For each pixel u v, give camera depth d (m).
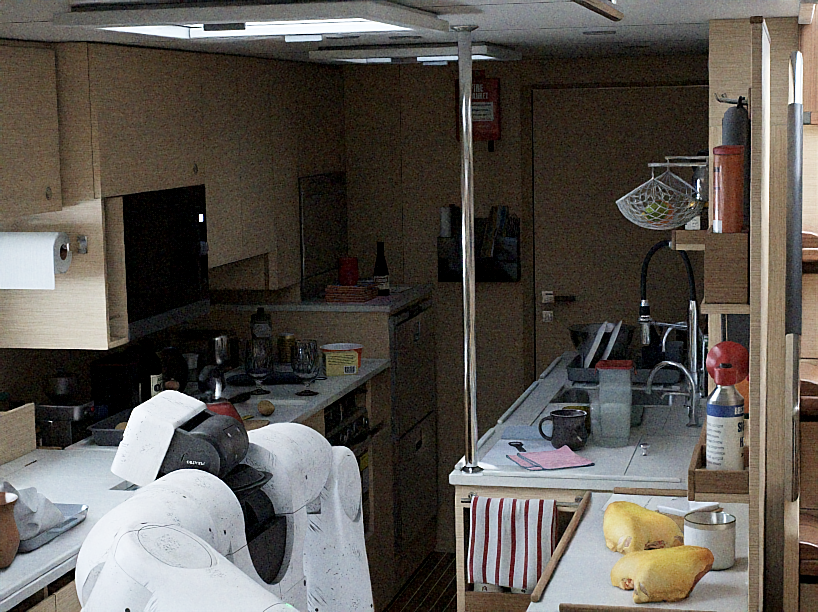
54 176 4.030
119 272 4.215
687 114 5.933
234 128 5.042
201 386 4.964
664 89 5.942
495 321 6.227
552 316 6.147
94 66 4.032
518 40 4.503
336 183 6.157
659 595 2.824
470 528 3.730
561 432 3.999
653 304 6.053
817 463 3.323
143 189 4.338
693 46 5.192
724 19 3.649
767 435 3.744
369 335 5.615
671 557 2.861
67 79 4.052
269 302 5.764
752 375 2.647
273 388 5.038
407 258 6.282
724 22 3.650
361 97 6.245
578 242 6.093
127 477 1.437
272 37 3.307
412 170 6.232
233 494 1.419
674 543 3.145
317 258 5.918
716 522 3.091
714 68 3.668
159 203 4.443
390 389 5.643
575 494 3.721
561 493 3.729
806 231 3.439
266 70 5.343
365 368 5.400
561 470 3.800
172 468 1.437
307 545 1.664
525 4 3.017
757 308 2.631
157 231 4.456
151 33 3.122
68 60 4.045
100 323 4.115
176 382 4.530
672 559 2.855
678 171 5.967
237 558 1.400
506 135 6.124
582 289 6.112
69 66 4.046
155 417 1.432
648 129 5.974
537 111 6.068
